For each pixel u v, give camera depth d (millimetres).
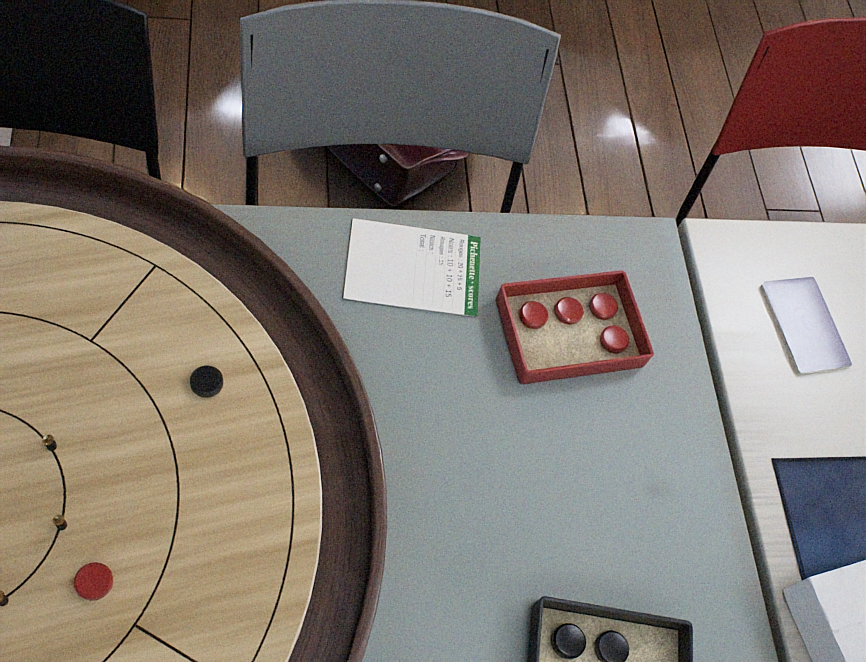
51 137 1919
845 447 1031
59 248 957
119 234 976
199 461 880
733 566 945
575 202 2070
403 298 1020
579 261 1086
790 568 955
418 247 1053
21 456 854
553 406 994
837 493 1001
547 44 1184
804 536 972
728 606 925
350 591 861
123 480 860
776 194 2180
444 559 899
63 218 973
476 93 1243
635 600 912
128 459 869
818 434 1033
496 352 1012
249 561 845
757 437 1018
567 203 2065
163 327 936
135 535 839
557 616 886
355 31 1157
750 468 999
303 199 1953
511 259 1071
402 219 1071
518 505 937
